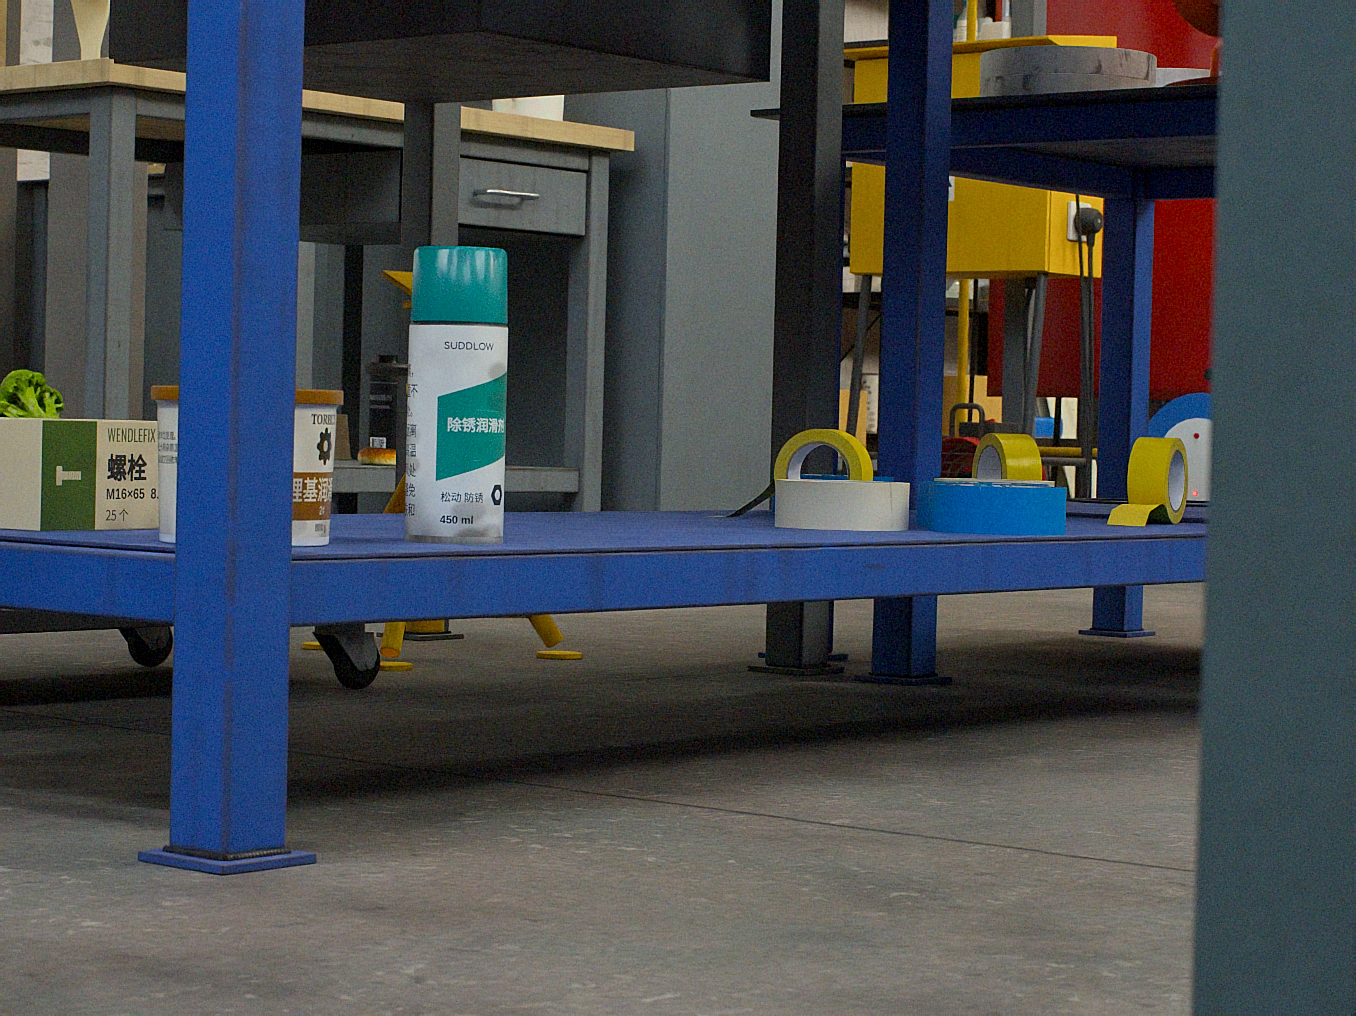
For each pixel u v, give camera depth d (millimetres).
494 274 1973
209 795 1722
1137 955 1515
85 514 2024
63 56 6735
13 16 7220
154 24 3146
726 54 3150
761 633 3810
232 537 1711
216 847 1719
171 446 1854
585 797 2099
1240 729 632
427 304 1968
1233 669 633
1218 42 3176
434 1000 1351
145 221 6791
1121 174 3883
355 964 1435
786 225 3200
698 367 5428
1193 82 3081
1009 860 1842
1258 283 629
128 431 2055
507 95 3413
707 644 3595
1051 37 6597
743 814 2029
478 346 1966
